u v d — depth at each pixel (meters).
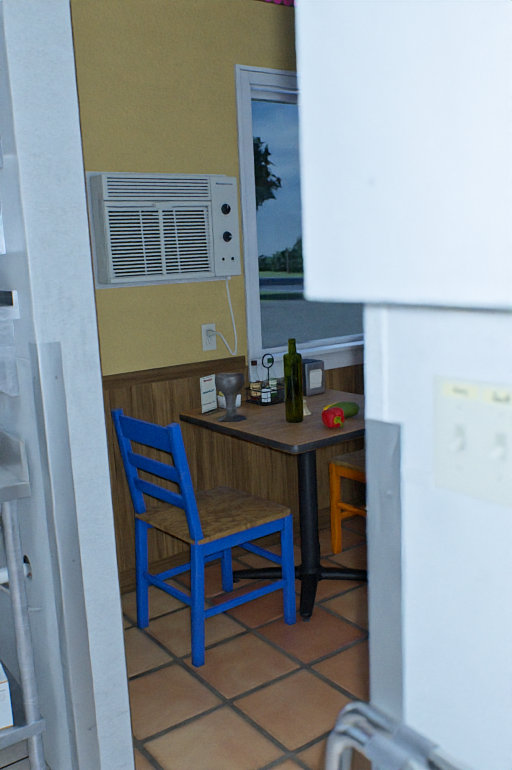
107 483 1.794
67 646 1.785
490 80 0.474
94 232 2.819
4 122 1.616
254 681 2.452
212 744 2.146
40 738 1.918
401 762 0.761
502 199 0.480
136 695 2.403
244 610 2.935
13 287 1.730
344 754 0.847
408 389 0.759
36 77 1.574
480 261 0.500
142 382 3.044
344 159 0.591
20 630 1.848
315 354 3.521
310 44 0.604
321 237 0.627
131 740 1.928
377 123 0.557
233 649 2.652
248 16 3.123
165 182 2.848
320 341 3.647
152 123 2.930
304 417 2.891
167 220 2.878
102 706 1.865
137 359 3.023
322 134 0.608
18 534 1.815
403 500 0.784
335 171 0.602
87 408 1.738
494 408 0.671
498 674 0.715
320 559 3.390
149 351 3.050
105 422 1.774
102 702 1.863
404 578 0.801
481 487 0.696
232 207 3.043
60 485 1.720
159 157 2.966
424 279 0.542
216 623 2.842
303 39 0.610
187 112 3.013
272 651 2.627
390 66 0.539
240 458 3.390
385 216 0.564
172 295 3.080
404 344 0.754
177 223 2.905
